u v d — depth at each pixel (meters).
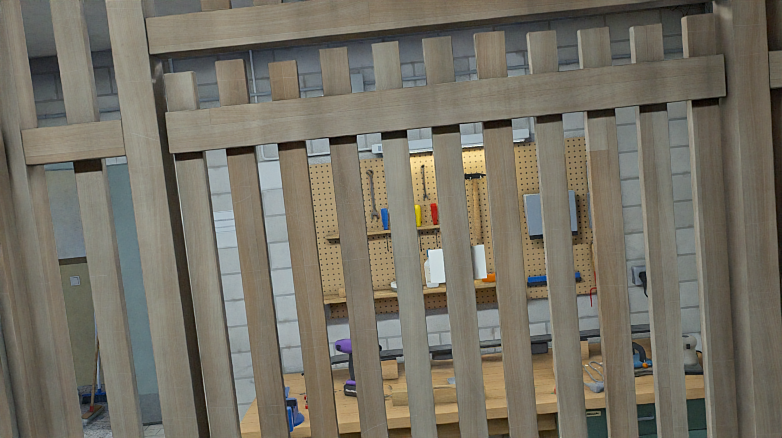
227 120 1.059
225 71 1.076
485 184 2.869
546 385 2.475
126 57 1.036
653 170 1.088
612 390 1.121
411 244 1.100
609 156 1.087
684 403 1.122
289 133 1.060
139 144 1.047
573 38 2.833
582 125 2.866
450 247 1.100
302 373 2.757
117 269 1.110
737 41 1.031
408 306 1.109
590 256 2.895
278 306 2.940
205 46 1.038
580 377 1.119
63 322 1.120
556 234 1.097
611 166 1.088
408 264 1.103
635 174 2.884
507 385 1.120
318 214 2.882
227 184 2.893
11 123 1.045
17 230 1.060
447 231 1.098
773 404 1.082
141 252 1.063
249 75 2.851
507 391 1.121
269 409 1.125
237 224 1.098
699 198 1.092
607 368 1.118
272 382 1.121
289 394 2.672
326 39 1.064
